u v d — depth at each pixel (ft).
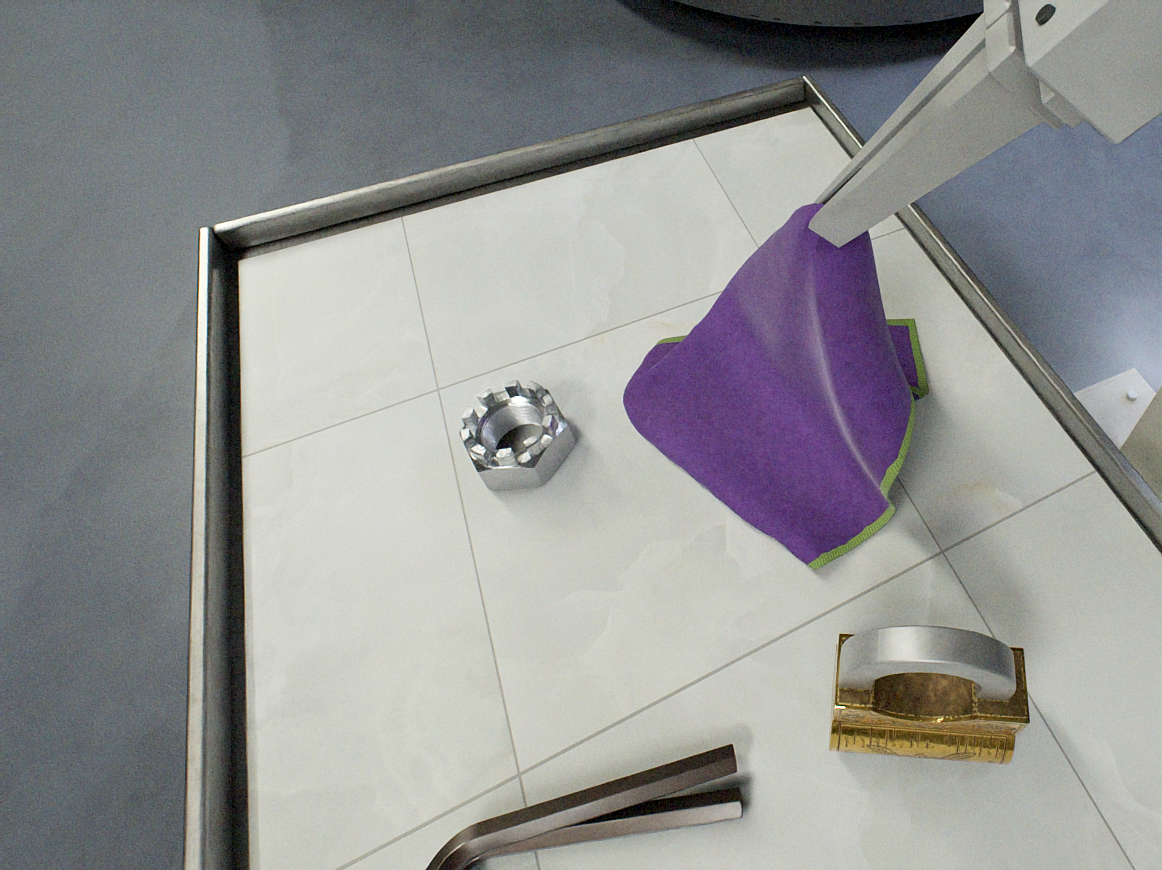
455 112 6.076
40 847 2.972
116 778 3.127
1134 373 4.690
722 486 1.267
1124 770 1.060
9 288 4.718
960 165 0.906
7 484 3.908
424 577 1.182
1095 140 6.273
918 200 5.681
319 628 1.127
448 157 5.721
